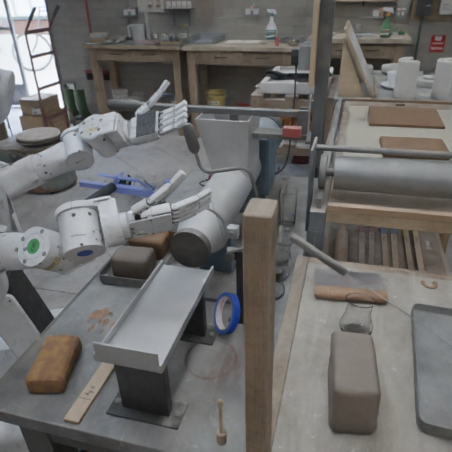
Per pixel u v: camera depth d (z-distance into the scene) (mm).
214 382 927
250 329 499
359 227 2192
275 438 680
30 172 1199
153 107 1330
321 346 847
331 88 2462
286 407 729
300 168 2355
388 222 1074
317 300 968
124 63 4700
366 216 1081
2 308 1138
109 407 872
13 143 3230
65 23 4651
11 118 5144
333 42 3648
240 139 1240
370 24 3951
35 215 2970
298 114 1220
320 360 816
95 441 838
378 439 676
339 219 1103
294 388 762
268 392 548
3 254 847
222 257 1227
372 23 3944
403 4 3815
